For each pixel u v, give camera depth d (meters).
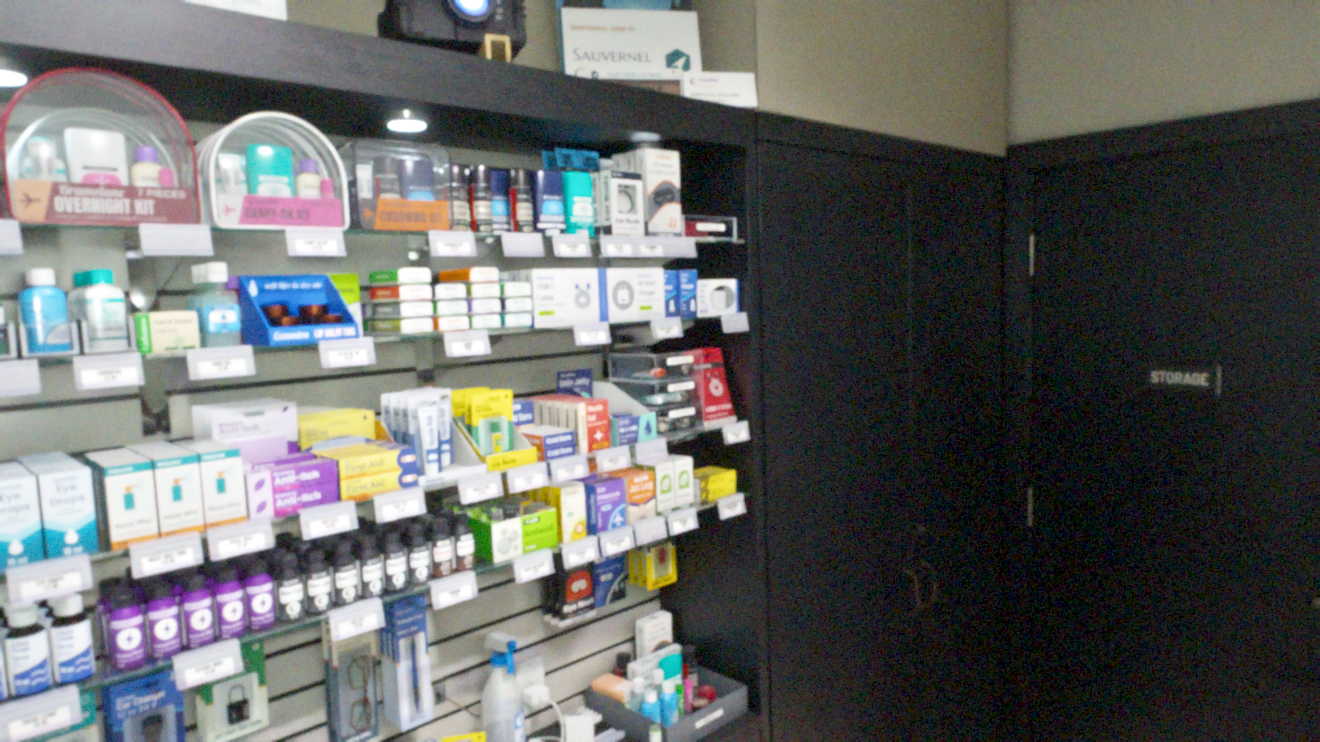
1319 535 2.004
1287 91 2.031
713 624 1.913
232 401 1.350
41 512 0.963
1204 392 2.169
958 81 2.298
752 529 1.800
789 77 1.791
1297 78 2.015
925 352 2.253
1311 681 2.042
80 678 0.985
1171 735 2.311
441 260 1.498
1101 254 2.347
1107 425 2.375
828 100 1.891
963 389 2.412
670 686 1.775
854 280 2.005
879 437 2.113
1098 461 2.404
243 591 1.123
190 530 1.058
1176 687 2.290
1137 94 2.264
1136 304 2.286
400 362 1.547
